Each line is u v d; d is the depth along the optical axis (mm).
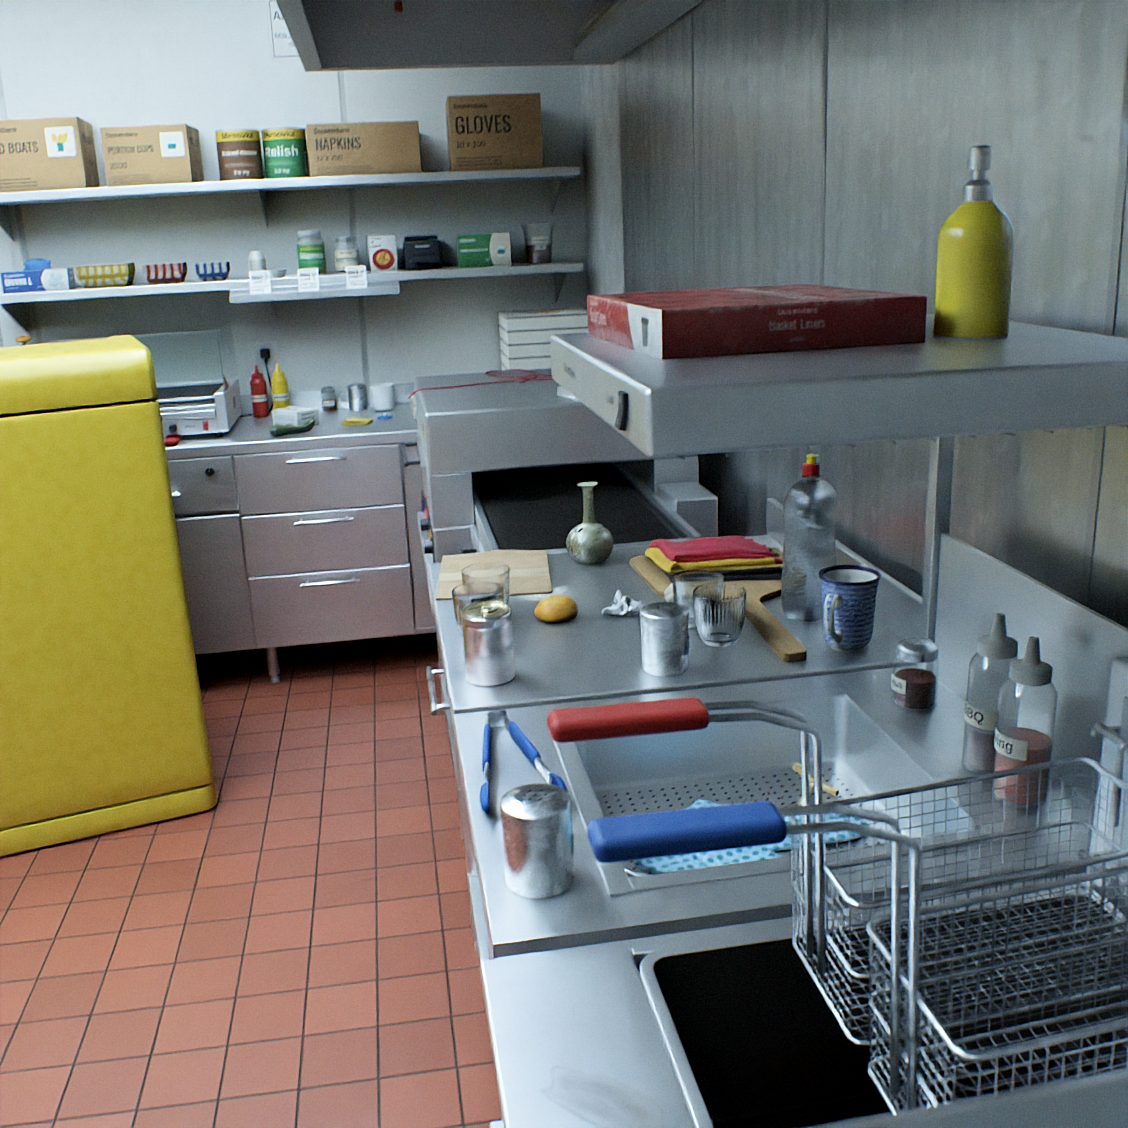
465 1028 2251
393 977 2417
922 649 1490
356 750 3499
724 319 1125
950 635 1562
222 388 3925
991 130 1464
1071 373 991
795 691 1598
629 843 681
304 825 3063
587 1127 835
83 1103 2076
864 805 1465
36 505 2774
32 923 2651
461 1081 2108
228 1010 2327
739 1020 1065
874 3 1761
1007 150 1432
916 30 1636
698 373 1013
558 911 1107
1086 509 1337
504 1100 866
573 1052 914
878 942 814
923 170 1659
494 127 3952
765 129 2303
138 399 2816
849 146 1908
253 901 2716
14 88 3904
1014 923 1088
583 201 4342
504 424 2680
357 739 3575
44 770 2930
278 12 3974
